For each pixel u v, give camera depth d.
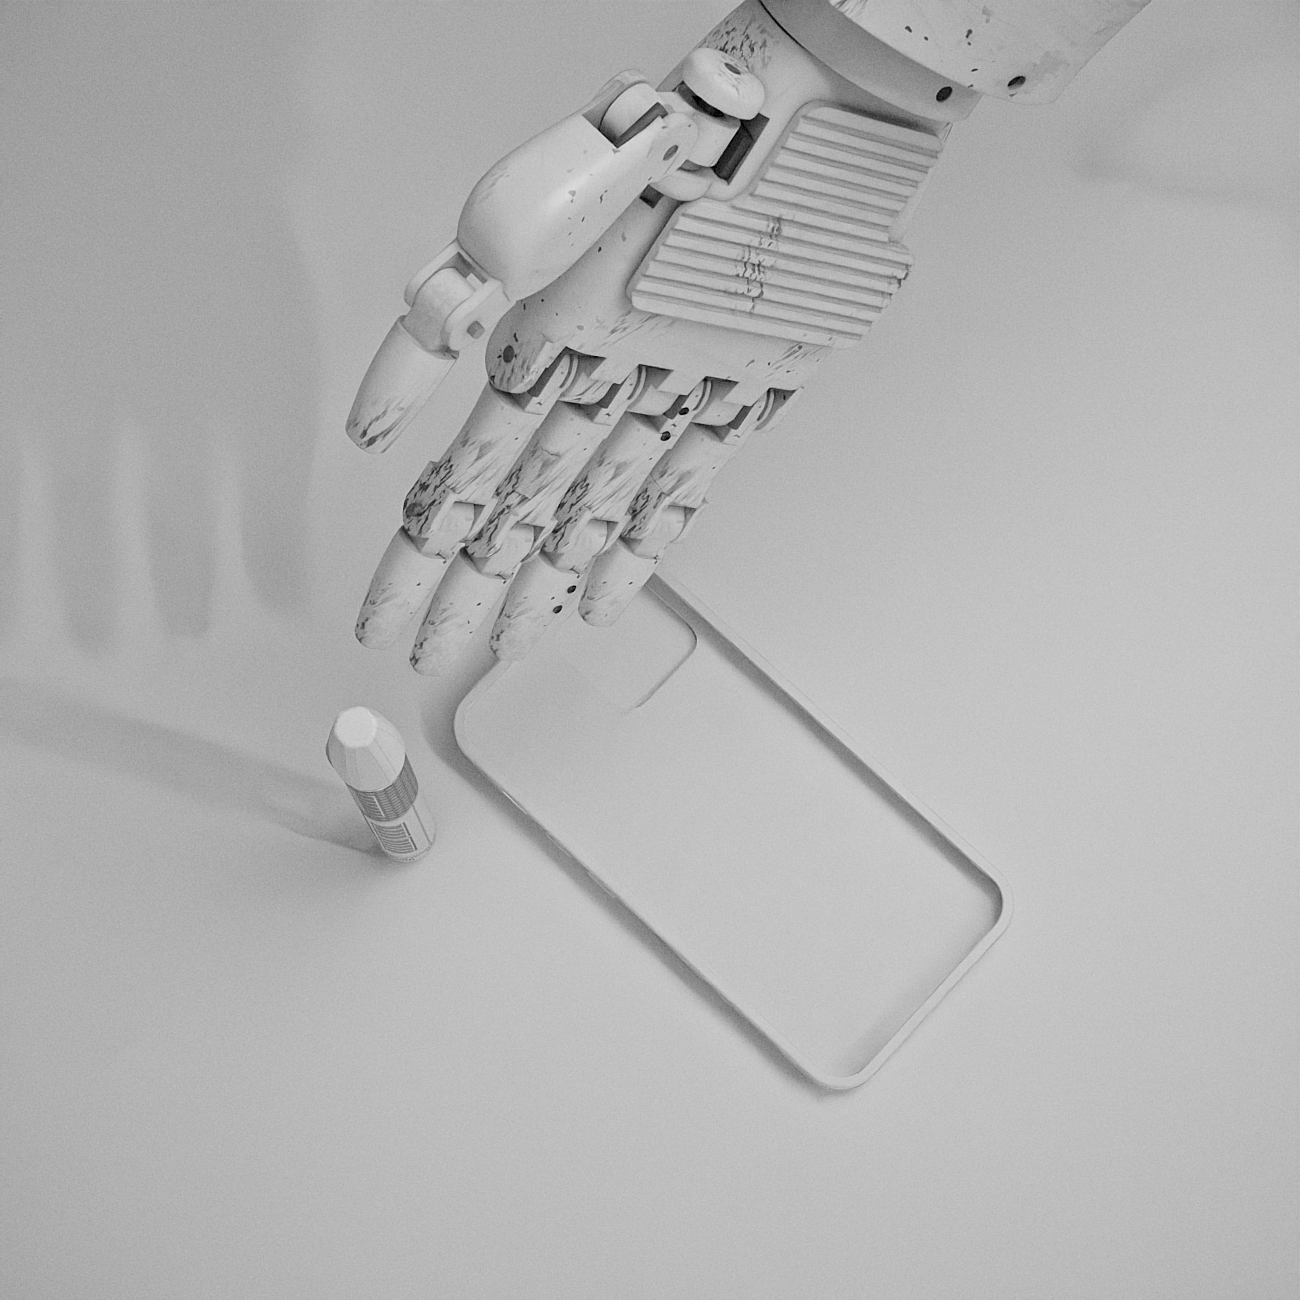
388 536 0.823
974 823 0.801
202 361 0.836
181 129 0.853
